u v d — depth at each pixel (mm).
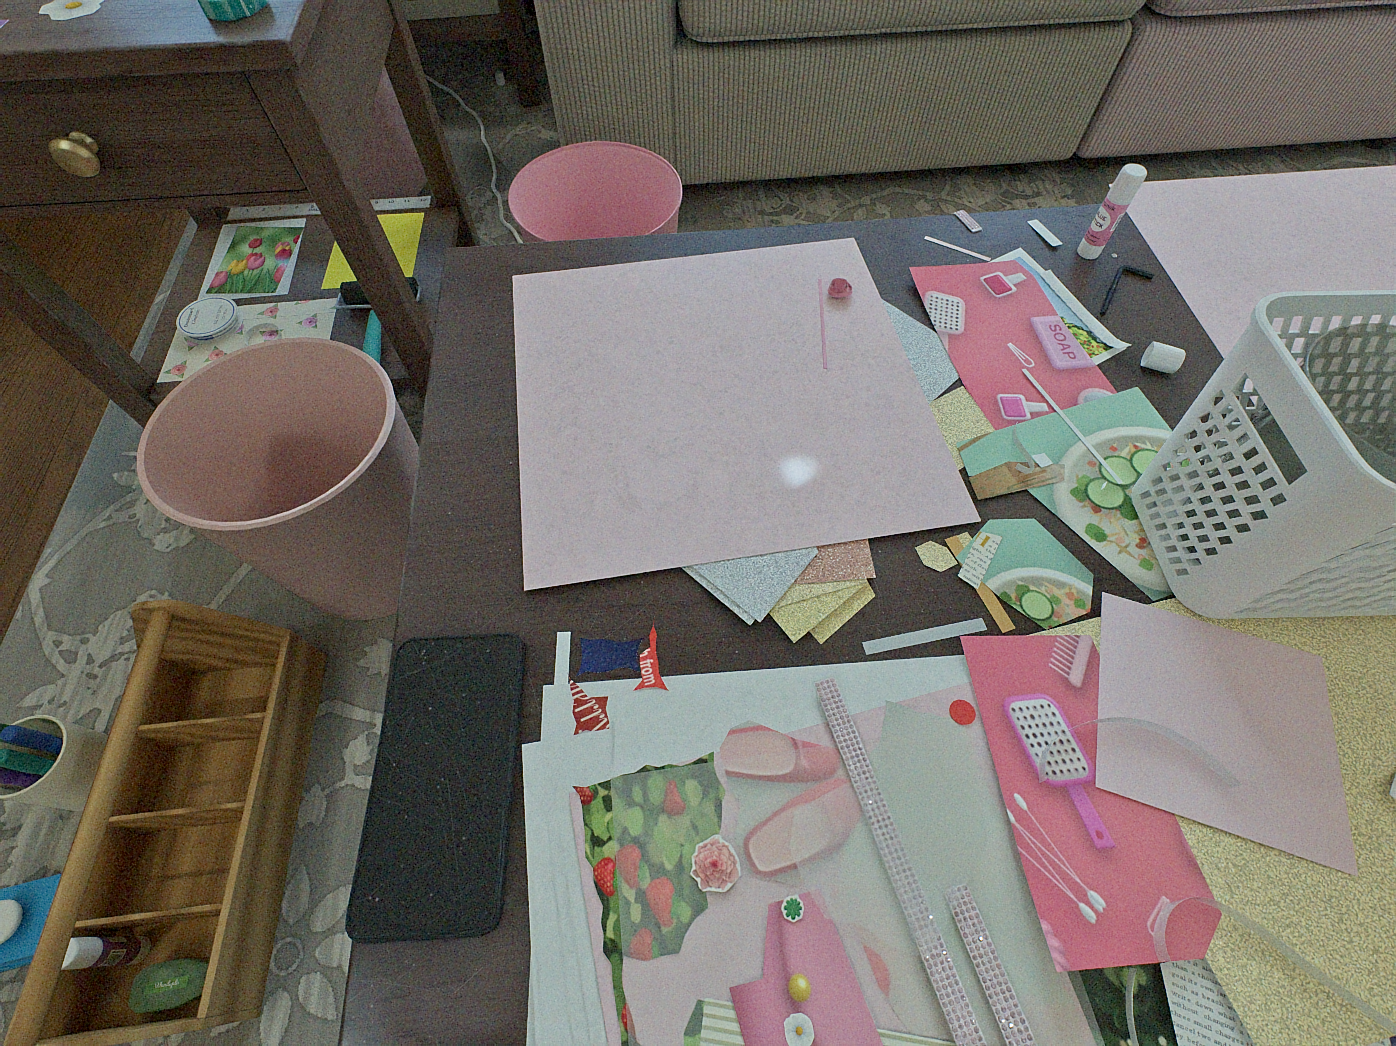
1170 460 418
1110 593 432
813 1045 305
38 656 869
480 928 329
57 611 901
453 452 487
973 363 531
